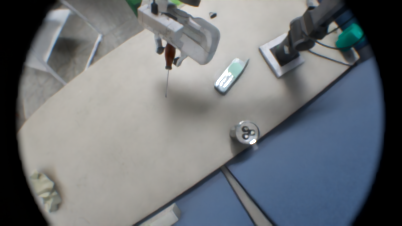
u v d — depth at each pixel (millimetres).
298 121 528
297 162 297
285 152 377
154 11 266
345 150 224
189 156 538
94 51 1338
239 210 277
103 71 572
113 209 518
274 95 560
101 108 557
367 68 471
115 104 558
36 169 531
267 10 599
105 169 533
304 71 571
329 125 339
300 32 406
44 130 548
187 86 565
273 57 559
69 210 515
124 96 561
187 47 341
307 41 406
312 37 386
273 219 203
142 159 537
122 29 1389
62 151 540
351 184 160
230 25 591
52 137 545
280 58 546
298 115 594
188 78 568
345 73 655
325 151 263
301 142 366
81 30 1395
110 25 1396
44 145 542
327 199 169
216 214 315
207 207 373
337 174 193
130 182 528
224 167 598
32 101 1319
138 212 517
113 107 557
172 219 397
